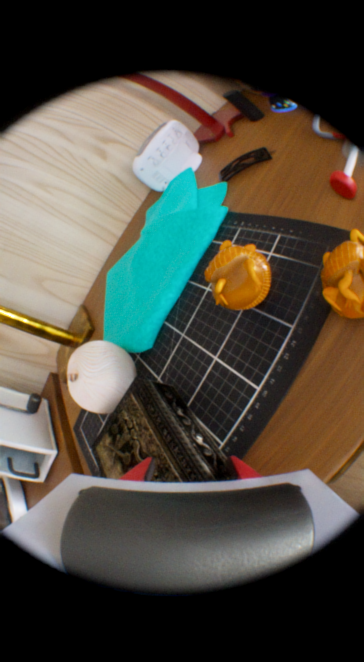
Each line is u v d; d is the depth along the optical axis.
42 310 0.484
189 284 0.272
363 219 0.144
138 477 0.126
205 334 0.234
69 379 0.264
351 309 0.122
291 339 0.171
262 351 0.186
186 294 0.271
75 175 0.384
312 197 0.187
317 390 0.148
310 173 0.193
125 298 0.372
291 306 0.178
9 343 0.478
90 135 0.349
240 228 0.241
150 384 0.218
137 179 0.440
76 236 0.446
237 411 0.185
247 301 0.181
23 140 0.288
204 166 0.341
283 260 0.194
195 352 0.236
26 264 0.425
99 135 0.357
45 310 0.487
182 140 0.335
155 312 0.274
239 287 0.176
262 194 0.236
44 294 0.471
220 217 0.254
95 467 0.297
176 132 0.324
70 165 0.368
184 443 0.167
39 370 0.543
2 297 0.428
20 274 0.427
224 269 0.172
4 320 0.375
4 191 0.331
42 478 0.408
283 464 0.147
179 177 0.362
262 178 0.242
